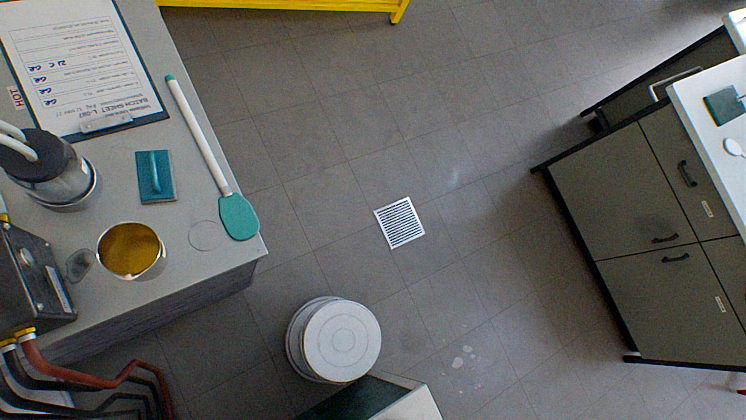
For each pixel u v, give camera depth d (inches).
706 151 62.20
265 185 72.75
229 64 75.23
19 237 26.04
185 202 34.72
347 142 80.24
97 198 32.38
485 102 94.89
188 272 33.65
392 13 88.16
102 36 35.08
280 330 68.39
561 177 88.33
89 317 30.64
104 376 58.68
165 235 33.64
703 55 79.45
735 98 66.81
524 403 81.53
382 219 79.23
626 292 85.29
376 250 77.49
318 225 74.57
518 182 93.20
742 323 68.24
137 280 31.28
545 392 83.77
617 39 117.40
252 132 73.99
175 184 34.53
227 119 72.91
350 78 83.60
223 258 34.82
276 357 67.27
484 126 93.24
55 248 30.82
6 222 25.32
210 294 48.92
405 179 83.02
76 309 29.95
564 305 90.26
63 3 34.56
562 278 91.69
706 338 74.44
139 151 33.61
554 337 87.49
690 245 70.65
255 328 67.09
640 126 70.52
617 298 87.79
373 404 52.32
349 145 80.25
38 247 28.43
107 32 35.30
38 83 32.63
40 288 25.81
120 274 27.85
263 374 66.03
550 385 84.55
